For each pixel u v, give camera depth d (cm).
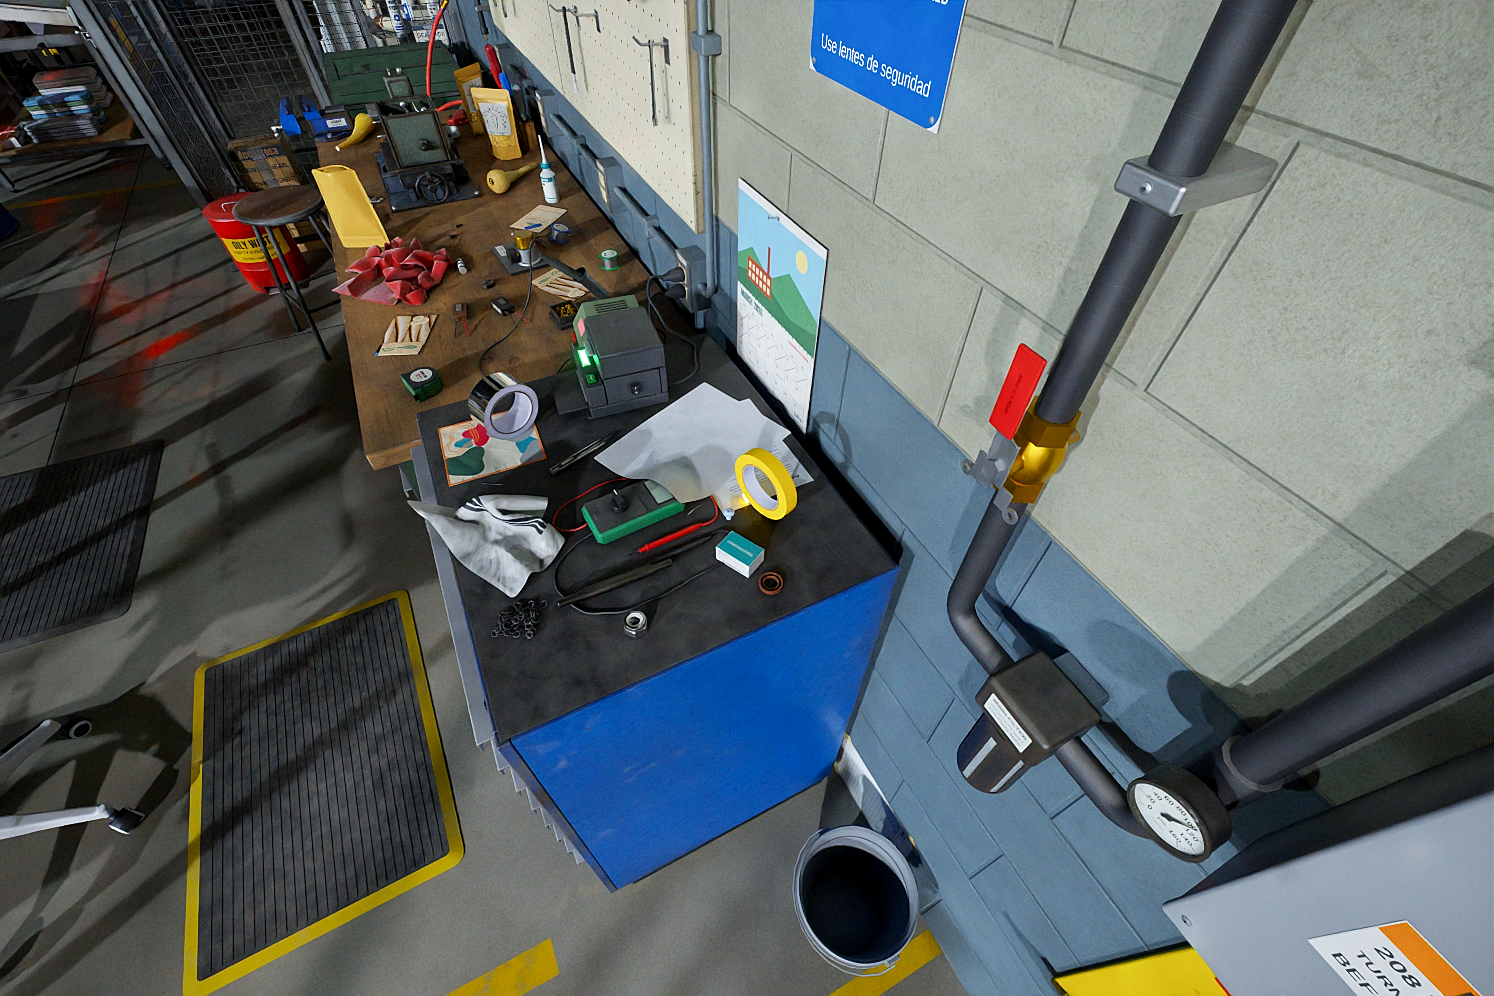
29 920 147.8
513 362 142.7
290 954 143.8
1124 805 62.4
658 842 134.5
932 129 64.8
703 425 114.0
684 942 145.6
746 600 89.7
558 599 88.2
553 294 161.7
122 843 158.6
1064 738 65.7
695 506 101.3
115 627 199.0
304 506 232.5
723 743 110.7
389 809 163.3
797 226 94.1
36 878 153.5
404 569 214.2
